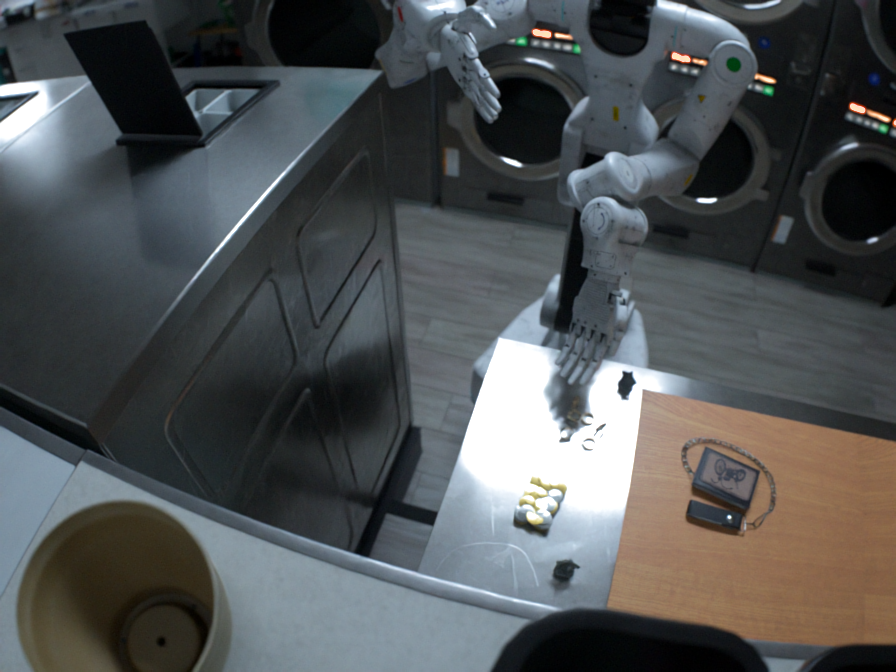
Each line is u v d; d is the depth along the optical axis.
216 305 0.752
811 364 2.278
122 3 3.979
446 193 2.965
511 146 2.829
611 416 0.981
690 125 1.048
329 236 1.046
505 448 0.949
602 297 0.921
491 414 0.995
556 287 1.635
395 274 1.457
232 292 0.784
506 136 3.066
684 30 0.939
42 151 0.996
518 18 1.061
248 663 0.392
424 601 0.429
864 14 1.566
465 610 0.423
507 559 0.819
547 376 1.045
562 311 1.622
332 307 1.121
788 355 2.319
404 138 2.797
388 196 1.289
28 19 4.355
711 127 1.032
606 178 0.885
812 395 2.165
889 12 2.051
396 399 1.697
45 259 0.742
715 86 0.975
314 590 0.436
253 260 0.818
